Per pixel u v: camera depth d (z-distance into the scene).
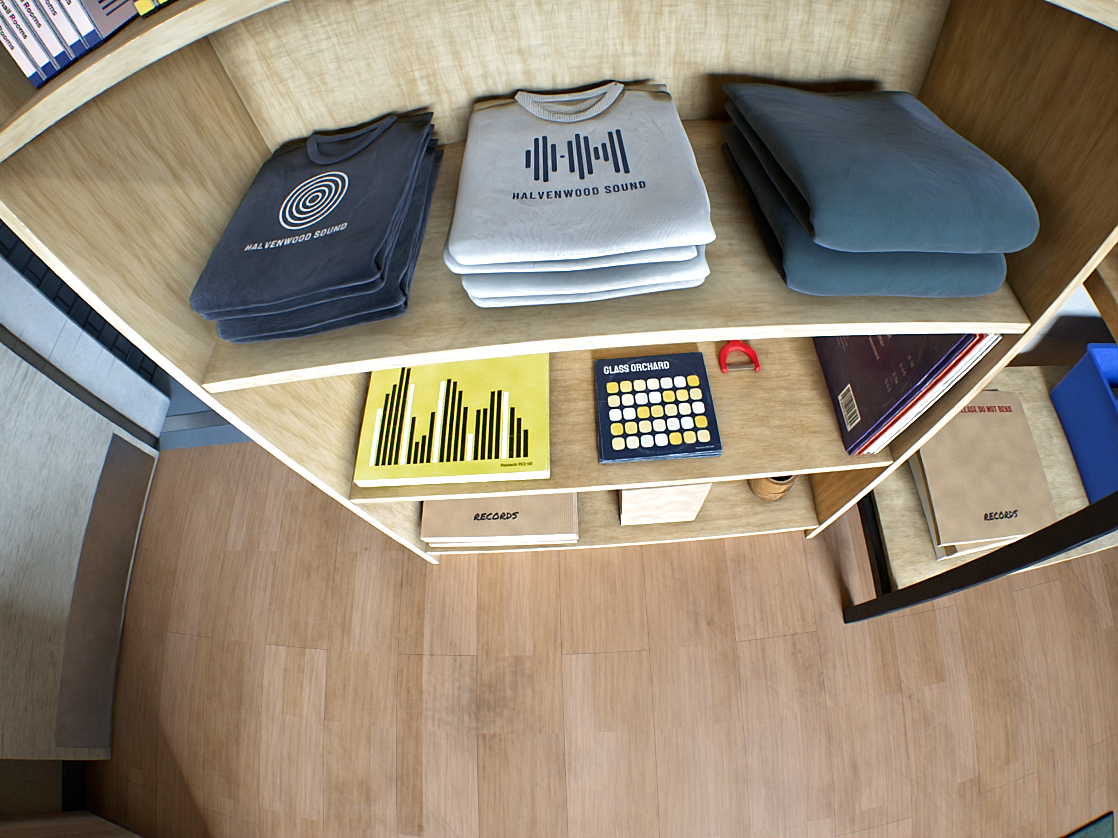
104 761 0.977
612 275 0.417
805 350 0.824
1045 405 0.978
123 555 1.212
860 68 0.482
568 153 0.443
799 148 0.364
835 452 0.739
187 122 0.401
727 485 1.108
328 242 0.419
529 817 0.921
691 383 0.803
